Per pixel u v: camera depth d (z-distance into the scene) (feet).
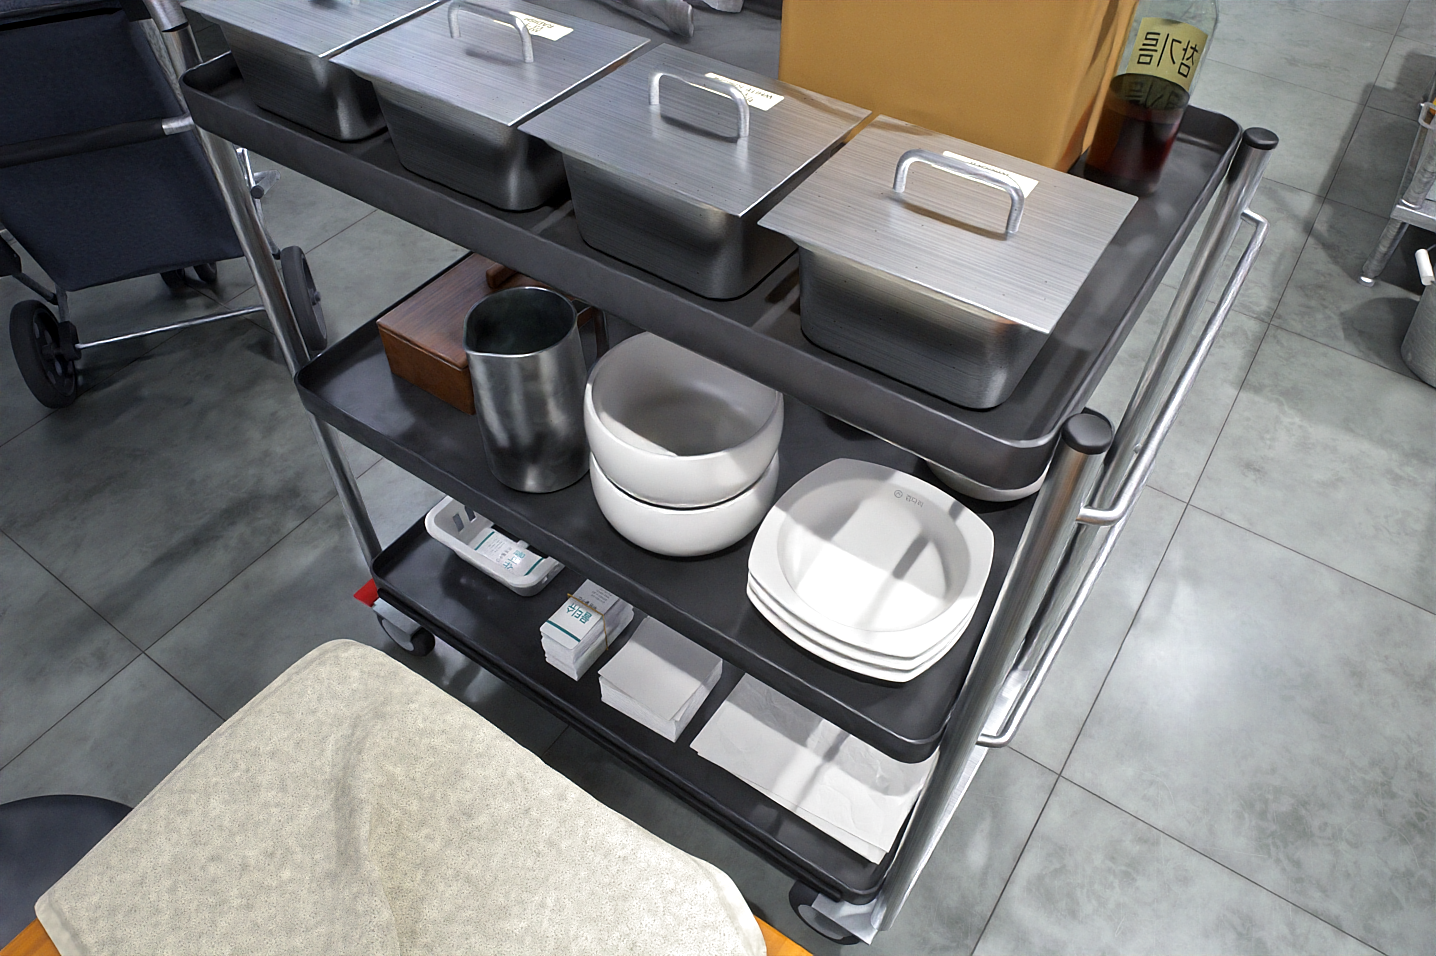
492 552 4.327
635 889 1.718
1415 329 6.177
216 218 5.483
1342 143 8.273
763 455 2.717
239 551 5.190
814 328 1.956
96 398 5.968
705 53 2.892
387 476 5.560
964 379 1.818
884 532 2.897
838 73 2.425
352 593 5.019
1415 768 4.412
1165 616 4.975
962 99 2.280
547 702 3.839
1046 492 1.798
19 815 2.709
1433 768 4.411
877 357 1.909
